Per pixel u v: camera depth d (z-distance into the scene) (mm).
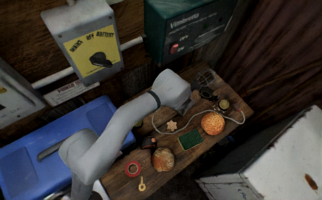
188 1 438
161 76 374
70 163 259
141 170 682
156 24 449
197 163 1494
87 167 249
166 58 555
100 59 403
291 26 833
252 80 1215
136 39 528
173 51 526
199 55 991
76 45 353
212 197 1214
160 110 804
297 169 680
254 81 1193
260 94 1215
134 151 712
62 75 455
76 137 267
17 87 356
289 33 864
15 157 495
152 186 661
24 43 352
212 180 1020
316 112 809
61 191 536
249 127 1505
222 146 1581
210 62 1196
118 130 265
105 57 420
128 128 280
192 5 434
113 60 457
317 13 733
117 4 411
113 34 388
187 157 722
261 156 695
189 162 714
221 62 1348
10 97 343
